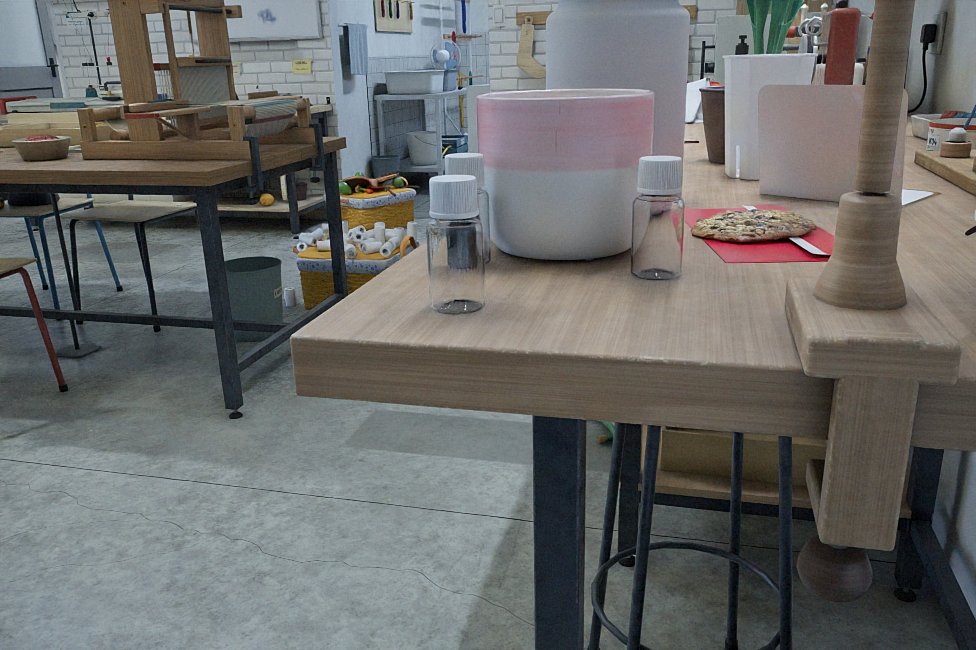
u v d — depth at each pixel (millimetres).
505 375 453
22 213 3288
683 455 1628
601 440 2188
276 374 2751
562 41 768
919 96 1887
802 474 1570
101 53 5386
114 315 2911
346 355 474
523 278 586
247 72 5172
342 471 2093
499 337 466
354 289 3355
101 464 2167
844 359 387
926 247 641
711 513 1857
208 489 2024
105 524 1884
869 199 417
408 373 468
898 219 421
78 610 1589
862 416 393
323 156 2766
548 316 501
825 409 414
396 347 464
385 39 6283
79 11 5064
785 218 696
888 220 417
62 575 1700
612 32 739
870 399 390
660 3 747
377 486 2015
